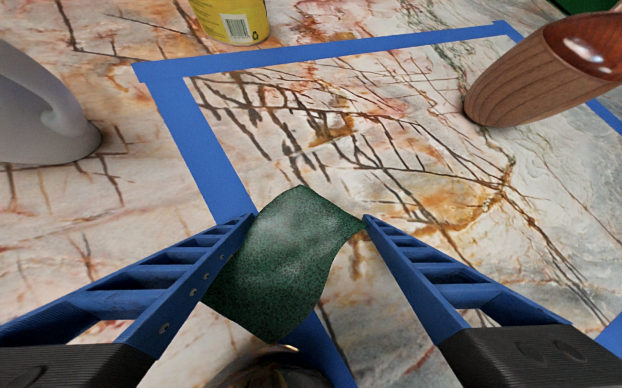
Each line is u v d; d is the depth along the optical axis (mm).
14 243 98
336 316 110
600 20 104
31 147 91
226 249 78
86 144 111
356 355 105
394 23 217
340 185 138
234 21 147
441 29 228
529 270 140
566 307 135
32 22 143
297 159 140
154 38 156
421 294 56
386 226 102
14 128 81
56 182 110
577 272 146
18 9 144
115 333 93
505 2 279
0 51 56
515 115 148
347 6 213
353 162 147
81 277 98
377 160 151
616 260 155
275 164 136
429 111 178
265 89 156
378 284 120
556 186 172
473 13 253
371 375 103
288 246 94
